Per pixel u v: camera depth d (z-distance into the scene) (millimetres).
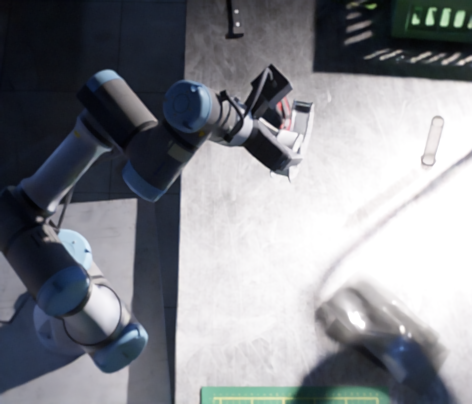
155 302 2062
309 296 2011
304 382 1925
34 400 1957
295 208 2107
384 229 2087
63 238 1884
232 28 2332
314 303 2004
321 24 2343
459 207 2116
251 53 2298
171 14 3558
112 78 1643
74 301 1639
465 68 2290
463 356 1957
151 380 1982
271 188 2129
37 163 3253
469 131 2208
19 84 3400
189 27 2330
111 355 1808
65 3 3572
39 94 3382
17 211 1645
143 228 2143
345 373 1935
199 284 2019
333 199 2119
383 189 2133
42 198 1651
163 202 3193
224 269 2036
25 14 3545
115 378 1982
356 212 2105
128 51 3476
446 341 1971
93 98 1631
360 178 2145
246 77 2266
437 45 2320
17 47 3475
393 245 2070
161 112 3358
